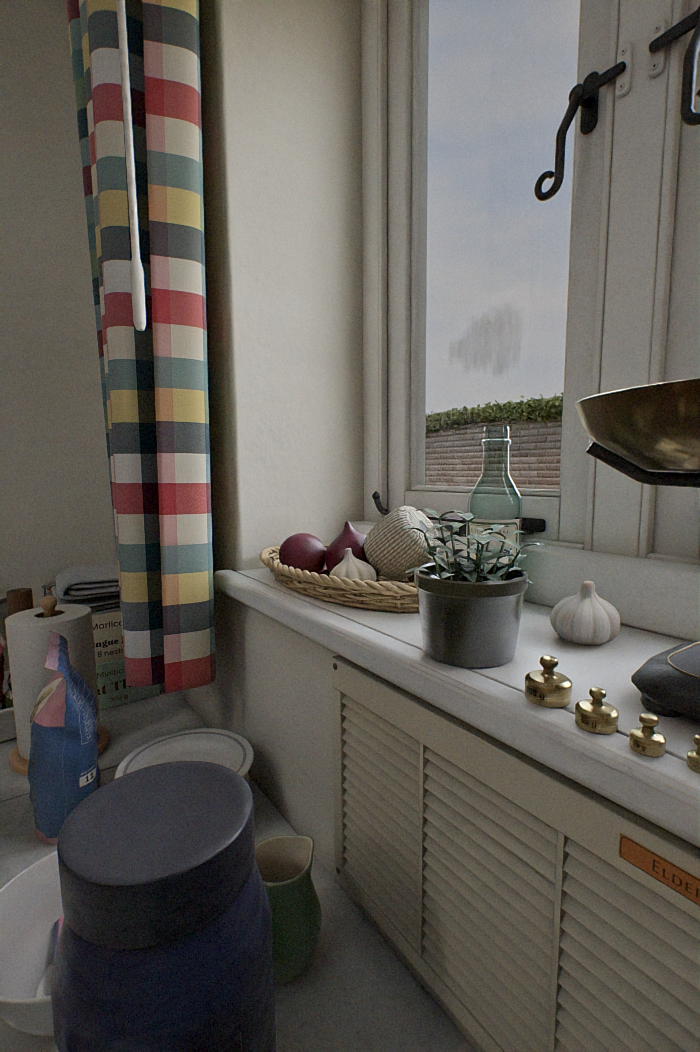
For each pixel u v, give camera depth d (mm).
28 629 788
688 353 473
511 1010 365
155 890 265
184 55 623
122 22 590
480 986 385
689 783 248
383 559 592
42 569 1263
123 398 671
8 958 466
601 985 304
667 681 306
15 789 775
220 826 304
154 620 716
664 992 273
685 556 489
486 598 373
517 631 400
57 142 1193
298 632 568
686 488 484
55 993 285
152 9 609
